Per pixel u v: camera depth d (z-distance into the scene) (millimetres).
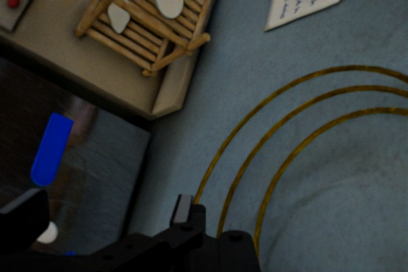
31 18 594
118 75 688
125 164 622
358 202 320
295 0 530
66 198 550
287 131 432
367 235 300
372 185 317
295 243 355
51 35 614
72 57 634
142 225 602
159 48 719
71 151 566
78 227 554
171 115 693
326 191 353
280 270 354
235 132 436
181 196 175
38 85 546
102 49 674
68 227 544
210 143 548
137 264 106
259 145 400
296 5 522
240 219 430
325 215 342
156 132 712
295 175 393
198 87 656
